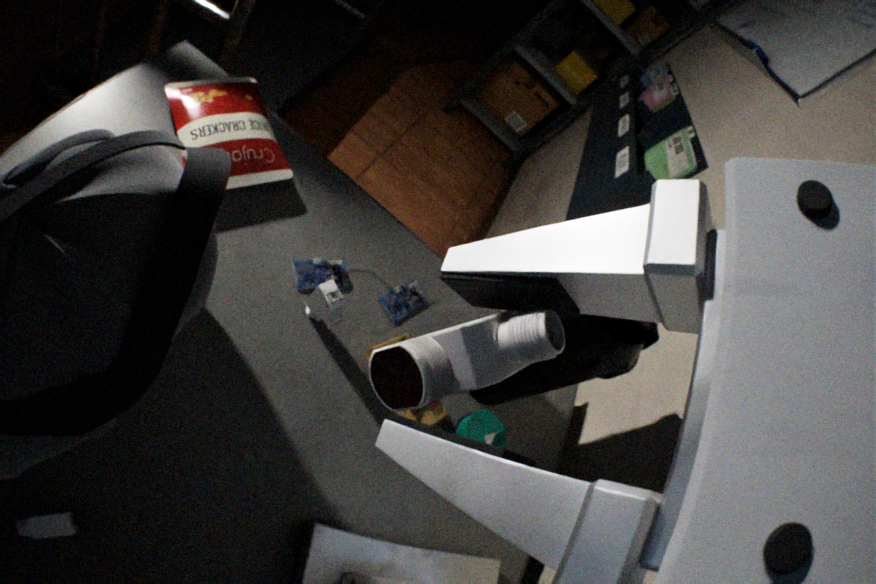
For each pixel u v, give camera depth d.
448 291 0.484
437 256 0.496
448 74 2.173
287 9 1.199
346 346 0.384
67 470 0.201
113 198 0.155
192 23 0.938
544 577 0.413
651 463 0.419
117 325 0.182
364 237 0.443
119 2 1.079
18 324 0.116
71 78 0.658
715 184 0.646
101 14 0.496
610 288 0.087
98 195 0.148
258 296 0.351
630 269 0.078
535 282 0.094
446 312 0.470
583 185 0.981
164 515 0.236
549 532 0.065
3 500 0.154
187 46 0.387
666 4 1.940
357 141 1.563
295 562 0.279
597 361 0.325
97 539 0.195
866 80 0.378
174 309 0.192
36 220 0.128
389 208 1.527
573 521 0.063
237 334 0.327
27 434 0.118
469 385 0.097
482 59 2.521
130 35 0.795
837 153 0.403
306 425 0.334
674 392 0.461
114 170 0.164
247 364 0.323
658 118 1.038
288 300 0.367
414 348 0.095
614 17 1.426
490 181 1.966
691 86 0.995
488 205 1.881
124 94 0.321
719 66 0.916
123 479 0.228
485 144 2.076
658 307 0.085
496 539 0.393
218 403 0.297
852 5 0.440
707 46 1.083
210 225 0.195
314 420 0.340
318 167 0.441
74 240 0.146
